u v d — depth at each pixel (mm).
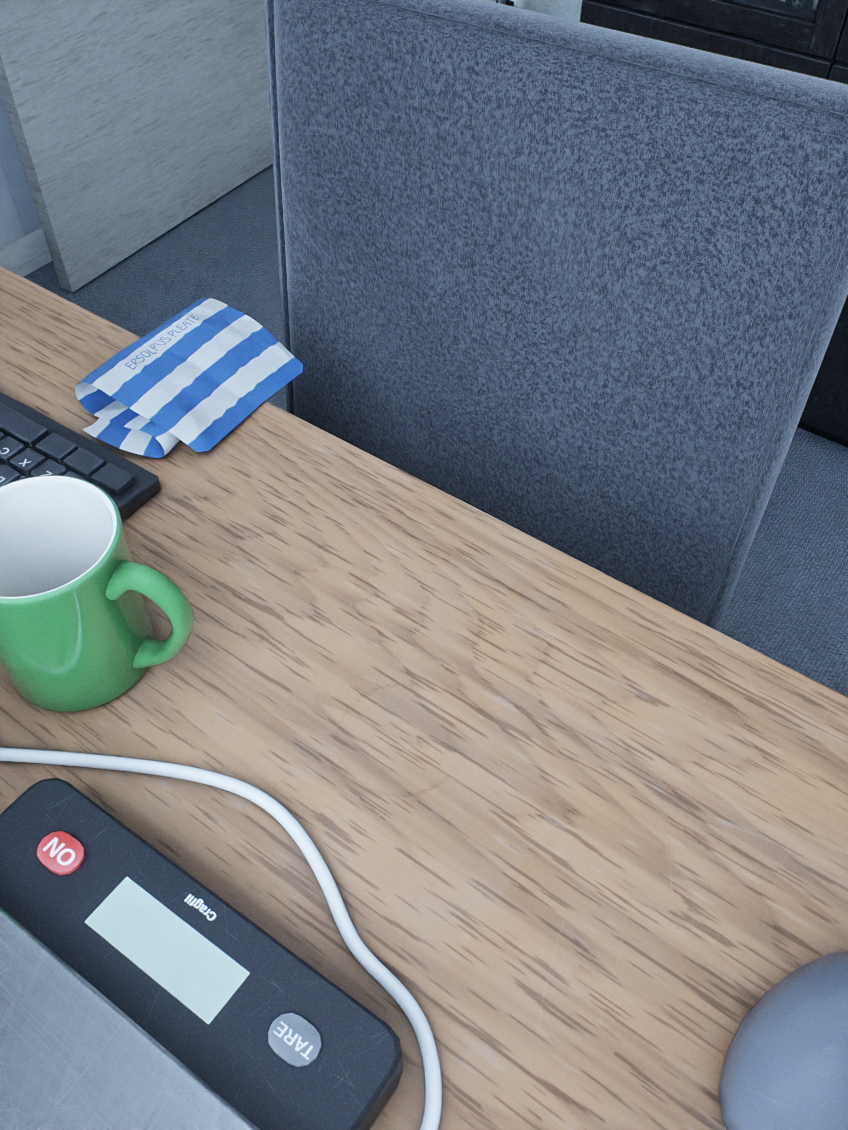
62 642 468
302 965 401
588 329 678
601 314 665
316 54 672
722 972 428
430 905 448
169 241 2193
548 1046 408
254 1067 376
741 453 676
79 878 425
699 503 719
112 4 1837
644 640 546
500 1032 412
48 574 536
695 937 438
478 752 499
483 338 733
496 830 472
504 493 811
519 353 722
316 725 510
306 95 694
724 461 686
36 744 502
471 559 585
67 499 501
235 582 573
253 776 491
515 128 624
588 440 731
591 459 740
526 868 459
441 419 794
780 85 538
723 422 665
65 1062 363
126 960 402
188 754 499
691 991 423
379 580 574
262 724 510
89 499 495
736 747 501
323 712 515
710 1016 416
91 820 442
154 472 634
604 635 548
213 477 631
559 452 753
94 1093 356
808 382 631
